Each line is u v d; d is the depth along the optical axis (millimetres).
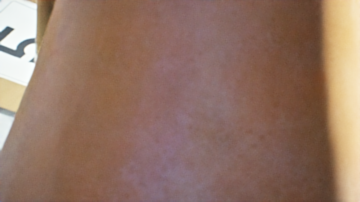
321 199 88
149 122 86
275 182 86
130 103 87
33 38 281
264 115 86
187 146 85
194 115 85
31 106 97
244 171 85
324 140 89
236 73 86
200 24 86
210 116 85
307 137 88
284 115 87
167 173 85
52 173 90
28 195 92
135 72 87
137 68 87
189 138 85
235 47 86
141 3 88
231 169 85
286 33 87
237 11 86
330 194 89
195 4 86
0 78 301
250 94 86
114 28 89
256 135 86
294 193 87
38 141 93
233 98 86
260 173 86
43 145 92
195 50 86
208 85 86
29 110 97
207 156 85
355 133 94
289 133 87
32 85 100
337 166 90
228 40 86
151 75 87
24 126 97
